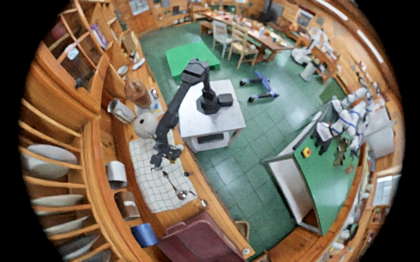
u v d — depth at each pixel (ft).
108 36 1.533
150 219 1.606
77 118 0.566
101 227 0.372
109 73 1.555
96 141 0.688
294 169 4.038
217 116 2.672
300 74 7.286
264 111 5.820
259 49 6.434
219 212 1.732
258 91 6.284
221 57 7.343
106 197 0.522
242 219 4.034
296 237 2.743
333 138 2.686
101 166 0.639
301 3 4.588
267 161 4.267
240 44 5.849
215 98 2.524
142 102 2.079
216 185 4.575
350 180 2.043
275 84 6.608
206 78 1.706
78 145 0.622
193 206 1.762
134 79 1.692
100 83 0.884
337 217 1.651
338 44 4.695
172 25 10.668
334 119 3.021
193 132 2.531
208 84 1.935
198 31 9.316
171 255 0.971
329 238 1.191
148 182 1.862
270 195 4.384
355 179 2.027
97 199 0.488
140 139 2.141
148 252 1.014
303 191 3.668
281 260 1.983
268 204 4.237
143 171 1.929
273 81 6.698
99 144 0.721
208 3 8.847
